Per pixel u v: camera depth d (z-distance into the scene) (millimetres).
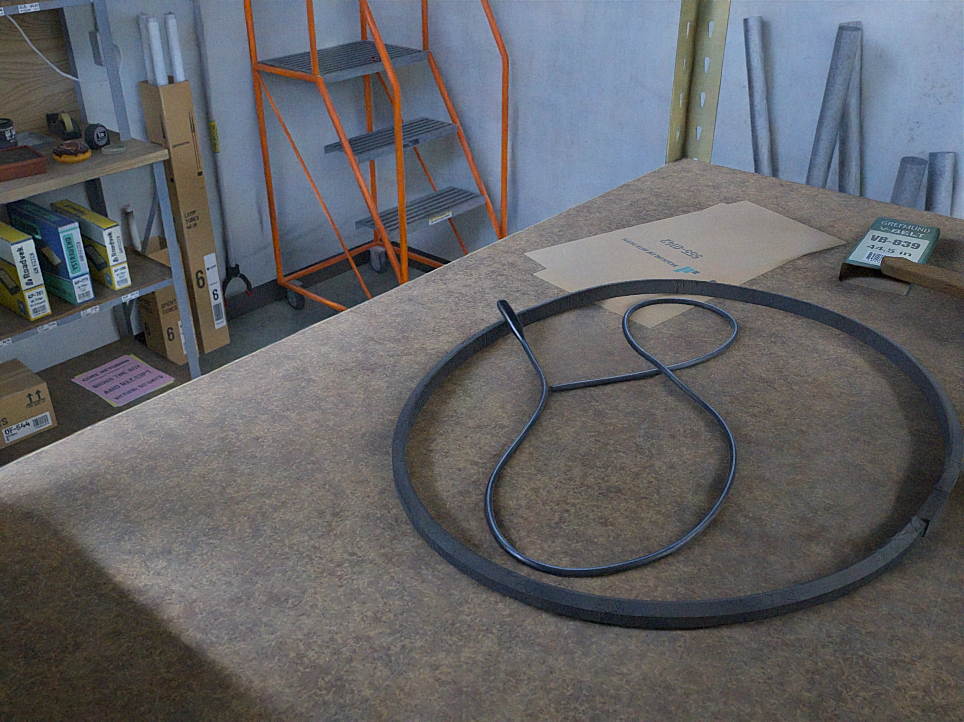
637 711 403
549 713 403
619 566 476
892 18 2479
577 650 433
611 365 664
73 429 2874
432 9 3535
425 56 3464
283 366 666
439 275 801
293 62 3309
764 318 726
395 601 462
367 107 3809
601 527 510
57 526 514
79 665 428
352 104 3867
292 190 3776
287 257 3873
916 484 541
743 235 865
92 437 590
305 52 3464
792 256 822
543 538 502
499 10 3328
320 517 519
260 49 3443
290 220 3820
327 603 461
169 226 2867
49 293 2821
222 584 473
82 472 557
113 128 3110
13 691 415
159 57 2983
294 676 421
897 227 841
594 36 3108
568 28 3164
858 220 906
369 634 443
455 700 409
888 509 522
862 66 2576
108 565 486
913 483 542
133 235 3228
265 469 559
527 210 3602
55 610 458
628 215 923
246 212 3638
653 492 536
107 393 3051
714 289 752
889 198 2665
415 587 470
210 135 3402
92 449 578
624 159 3215
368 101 3796
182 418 608
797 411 610
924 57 2463
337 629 446
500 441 582
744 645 435
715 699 408
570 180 3407
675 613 439
